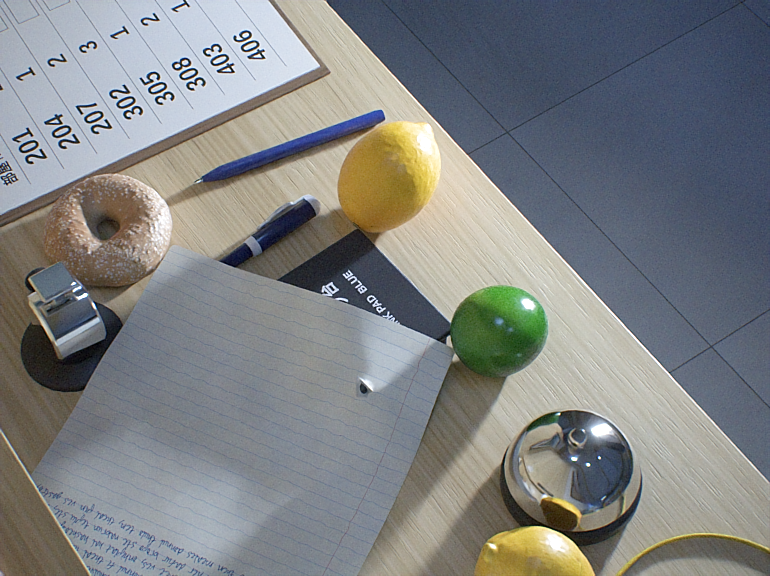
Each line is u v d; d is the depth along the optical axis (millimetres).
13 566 772
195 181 1111
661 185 2300
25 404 1020
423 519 968
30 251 1088
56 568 771
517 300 993
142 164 1128
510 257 1075
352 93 1160
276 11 1200
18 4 1211
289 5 1210
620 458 941
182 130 1139
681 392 1013
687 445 992
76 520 972
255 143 1136
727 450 989
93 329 1002
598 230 2258
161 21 1197
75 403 1020
